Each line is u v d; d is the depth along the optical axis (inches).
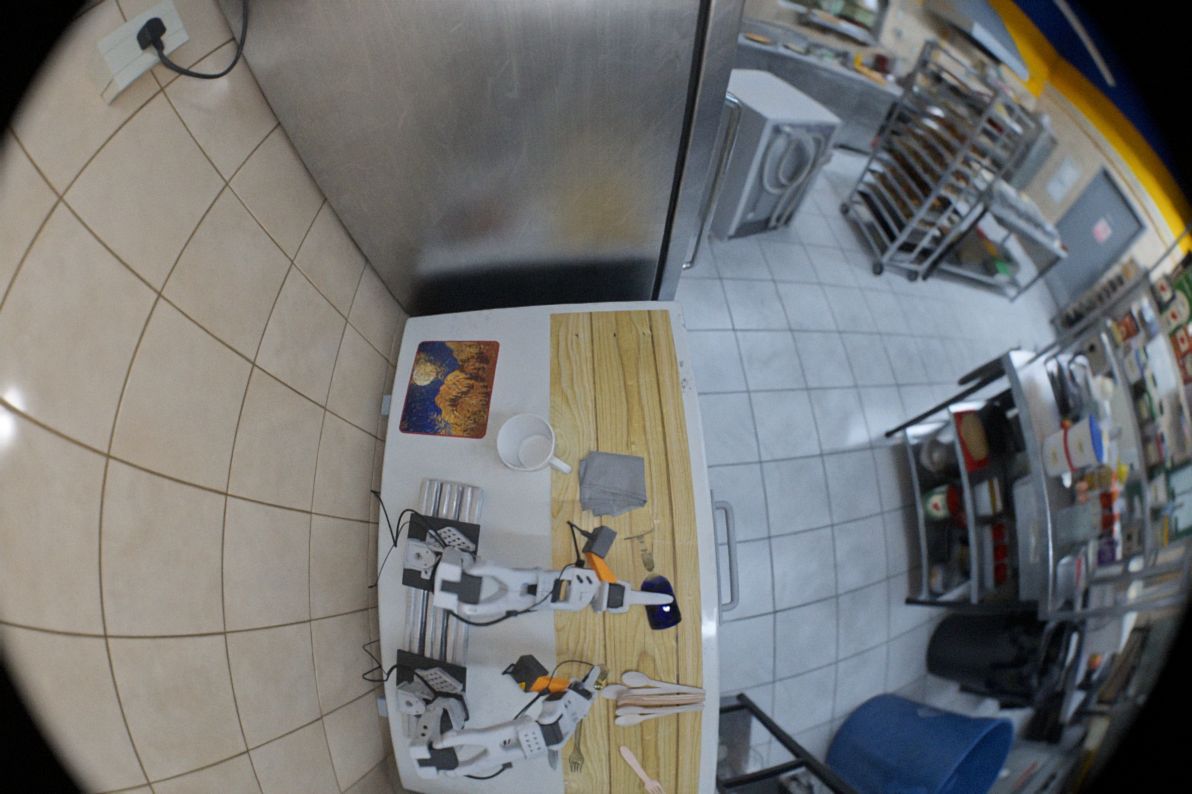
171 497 9.43
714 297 73.00
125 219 5.67
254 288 15.65
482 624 15.44
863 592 49.83
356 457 27.07
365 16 9.28
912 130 50.12
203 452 11.96
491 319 31.06
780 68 73.77
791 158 57.37
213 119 8.77
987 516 34.88
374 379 30.66
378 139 17.04
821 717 41.29
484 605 14.35
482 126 17.67
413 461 26.66
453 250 27.77
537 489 25.72
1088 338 18.66
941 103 36.60
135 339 7.64
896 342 68.48
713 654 20.86
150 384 8.68
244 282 14.74
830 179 91.68
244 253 14.35
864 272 76.30
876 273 75.02
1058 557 16.92
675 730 18.63
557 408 27.77
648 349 29.36
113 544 5.38
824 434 61.45
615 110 17.20
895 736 26.93
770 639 48.76
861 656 45.02
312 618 17.95
